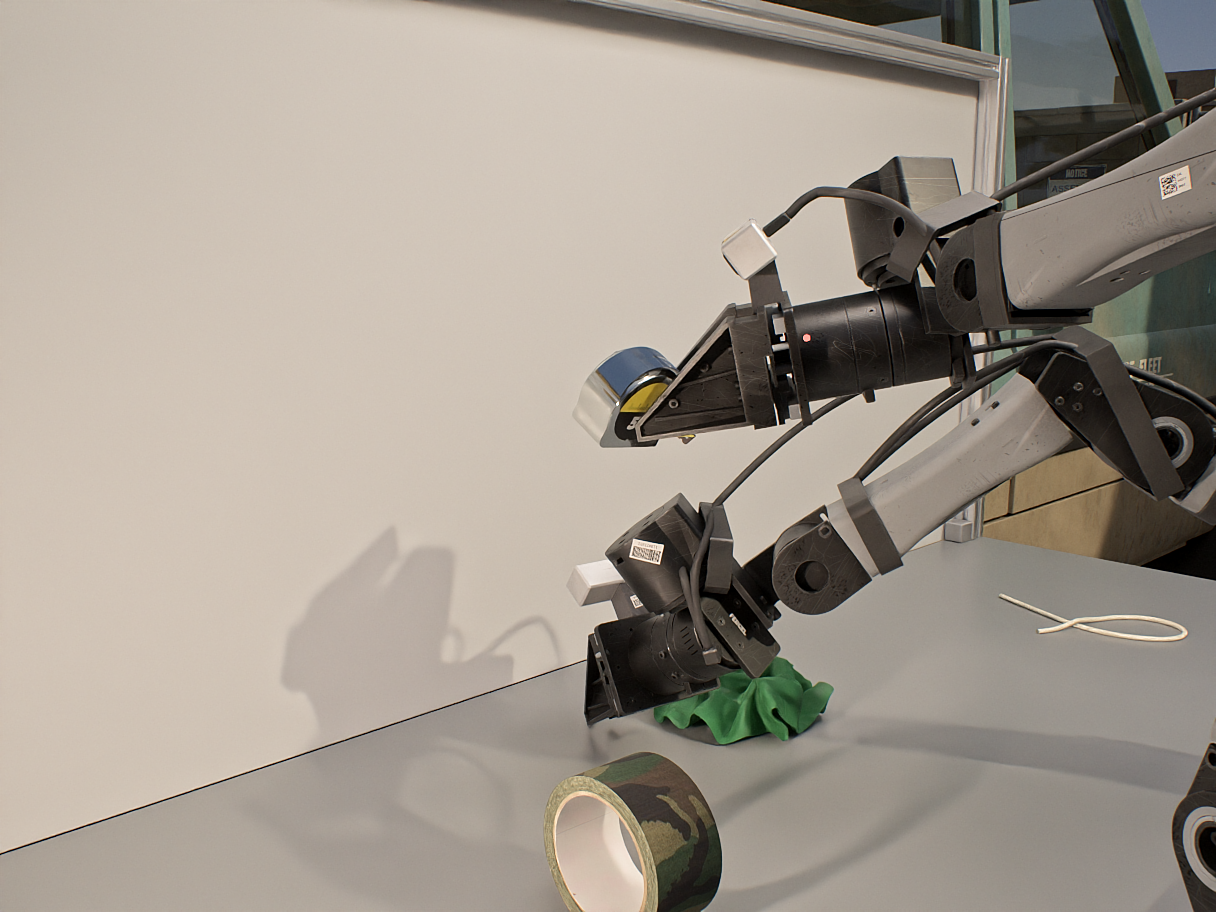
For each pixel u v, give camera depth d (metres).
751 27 1.226
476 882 0.795
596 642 0.958
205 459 0.896
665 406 0.762
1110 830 0.867
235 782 0.938
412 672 1.061
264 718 0.960
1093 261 0.580
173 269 0.859
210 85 0.860
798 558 0.866
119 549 0.858
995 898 0.777
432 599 1.066
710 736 1.031
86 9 0.793
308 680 0.985
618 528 1.226
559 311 1.130
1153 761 0.982
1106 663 1.211
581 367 1.159
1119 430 0.807
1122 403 0.800
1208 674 1.180
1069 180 9.056
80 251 0.811
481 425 1.080
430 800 0.911
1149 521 2.710
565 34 1.090
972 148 1.627
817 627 1.322
